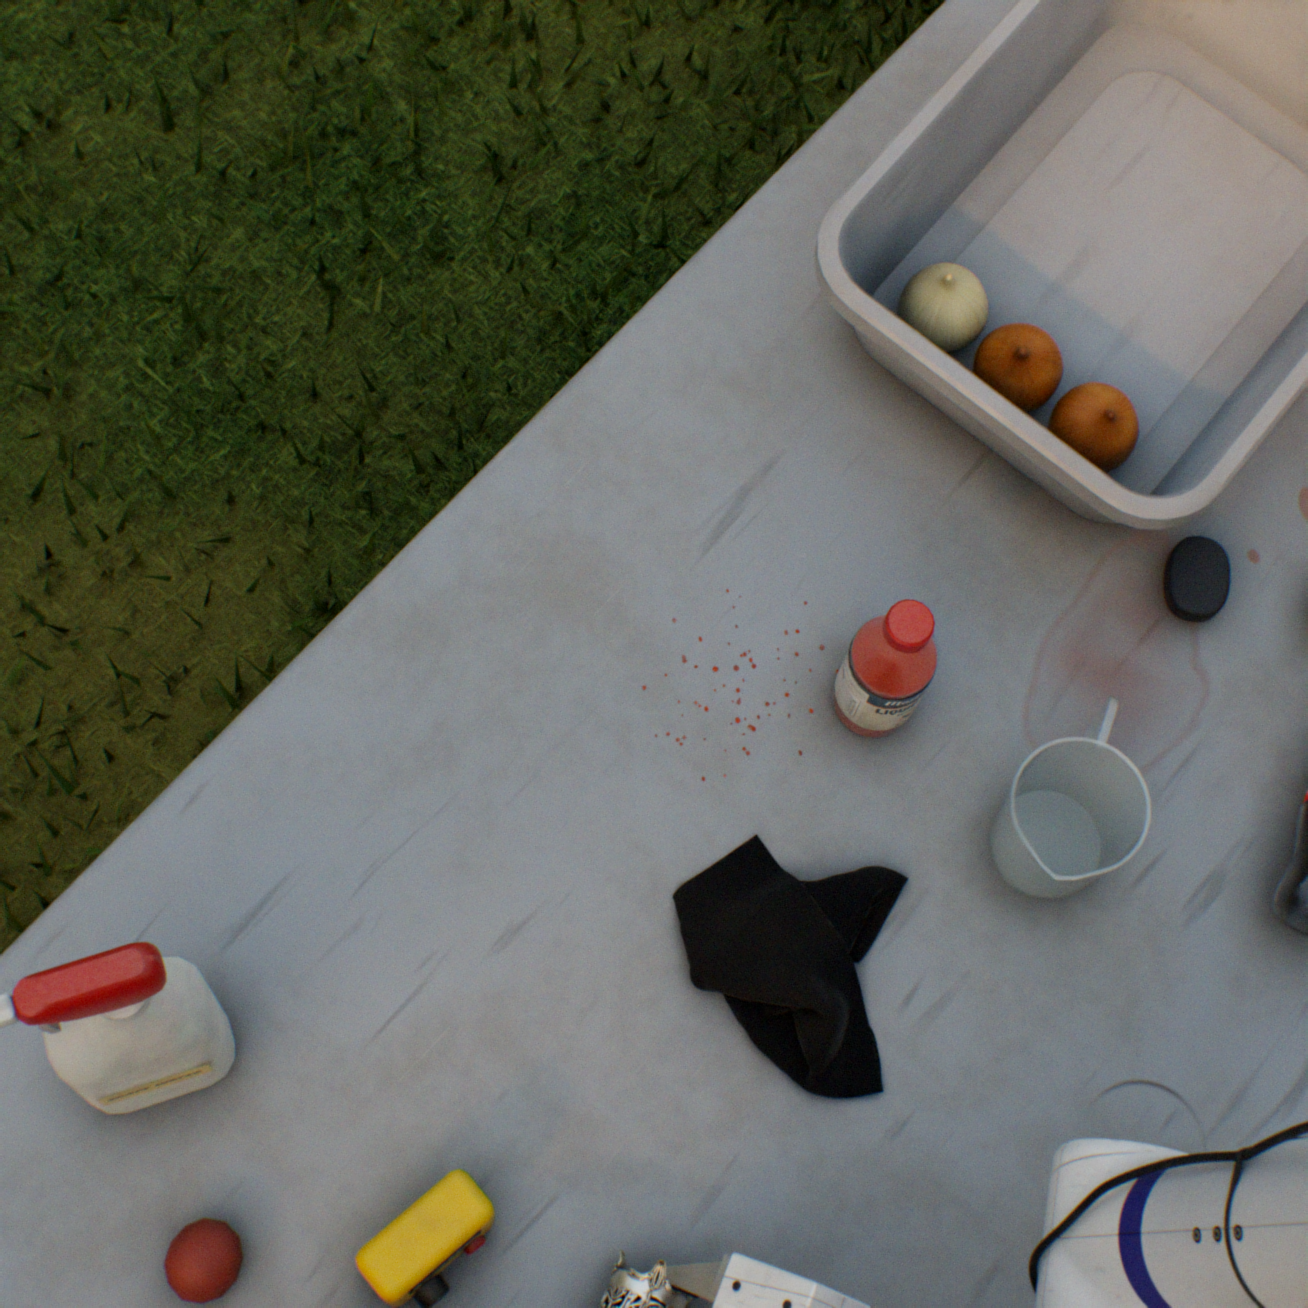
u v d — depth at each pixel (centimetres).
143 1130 159.1
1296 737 172.7
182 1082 155.2
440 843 166.4
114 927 163.1
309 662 169.9
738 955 162.6
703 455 176.7
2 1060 159.9
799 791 169.1
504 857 166.3
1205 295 182.8
